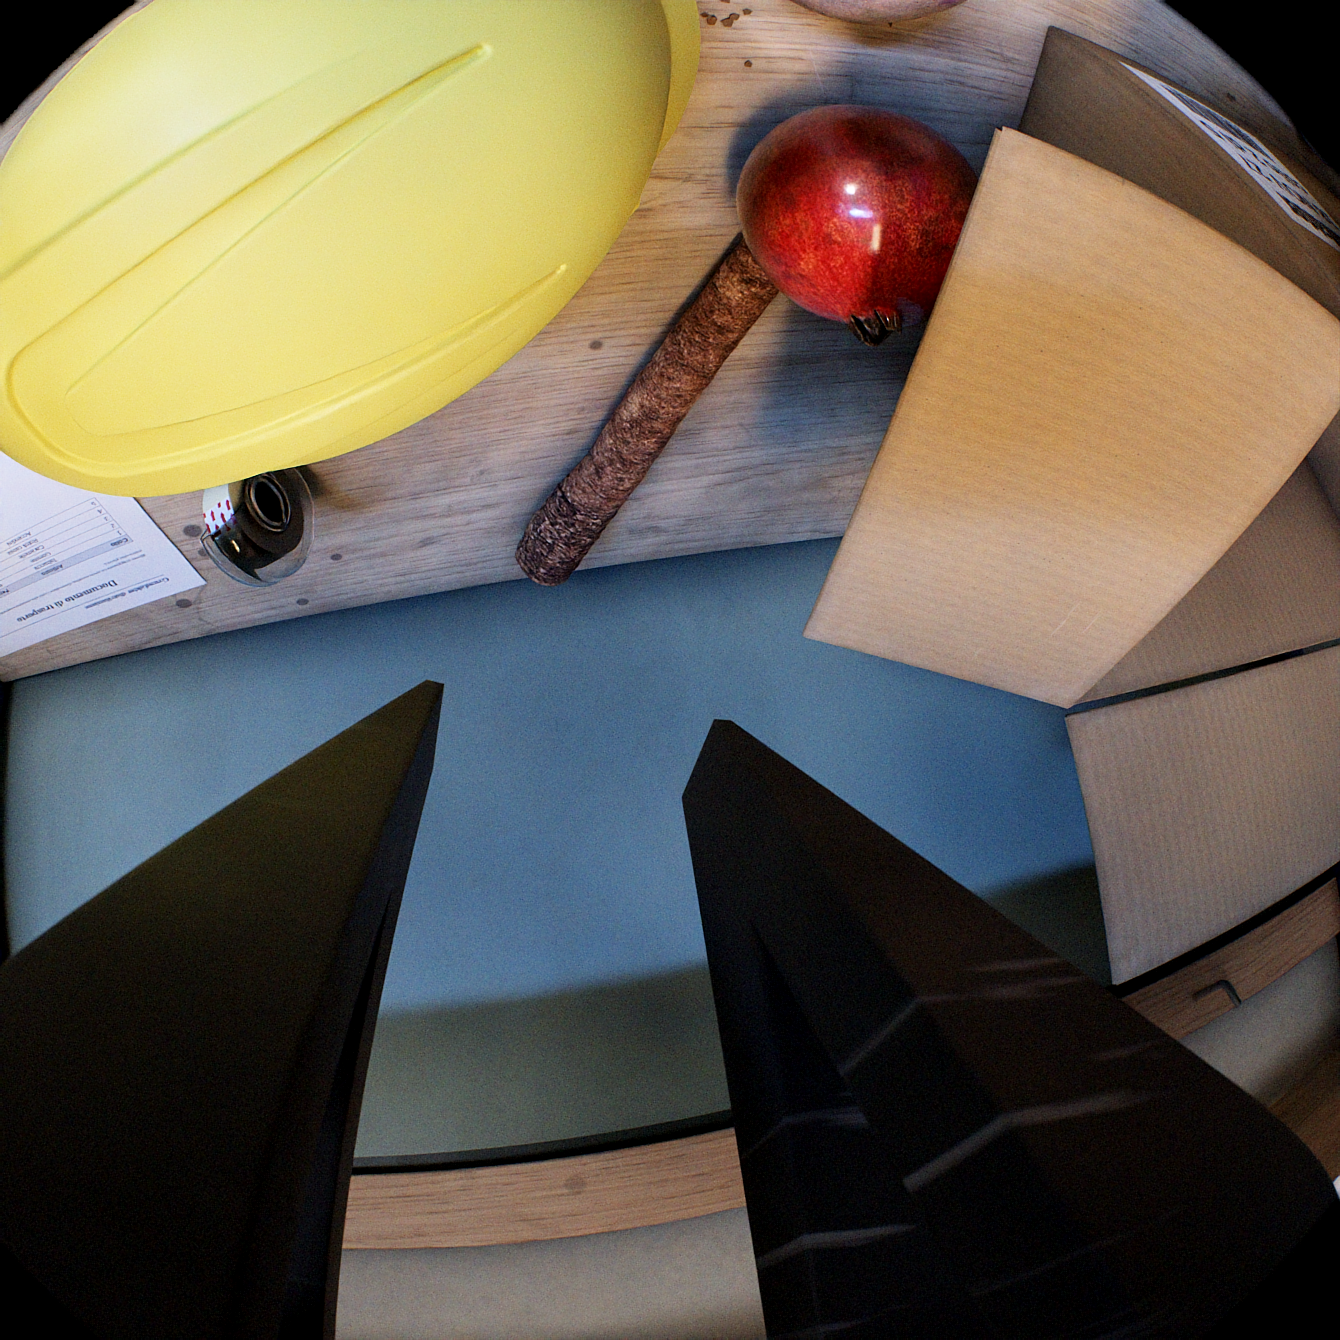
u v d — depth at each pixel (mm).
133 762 513
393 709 63
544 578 507
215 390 154
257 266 132
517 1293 393
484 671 555
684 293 373
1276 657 574
